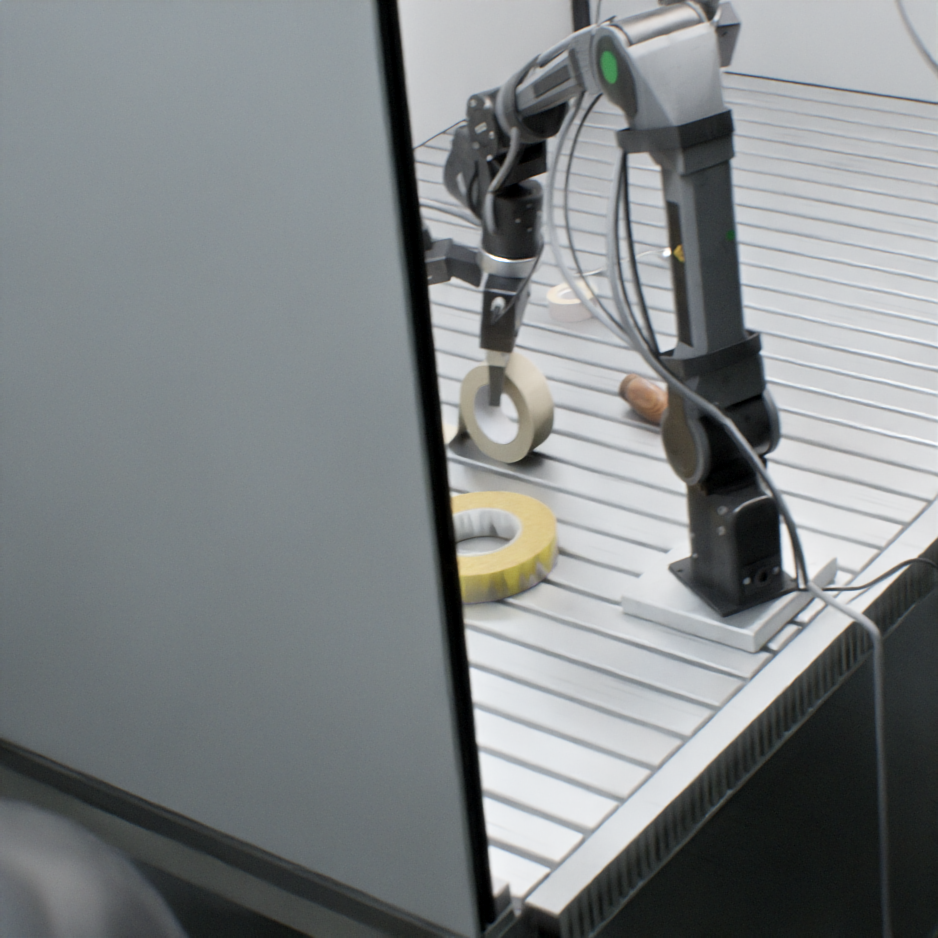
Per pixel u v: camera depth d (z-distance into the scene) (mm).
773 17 3137
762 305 2583
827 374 2428
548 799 1866
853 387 2398
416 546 1613
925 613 3009
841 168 2889
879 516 2182
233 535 1730
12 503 1887
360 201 1526
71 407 1793
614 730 1935
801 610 2057
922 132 2960
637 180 2923
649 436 2357
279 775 1802
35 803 2058
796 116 3046
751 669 1989
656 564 2111
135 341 1718
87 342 1753
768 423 2017
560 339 2566
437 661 1643
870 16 3046
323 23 1489
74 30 1635
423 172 3023
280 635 1739
